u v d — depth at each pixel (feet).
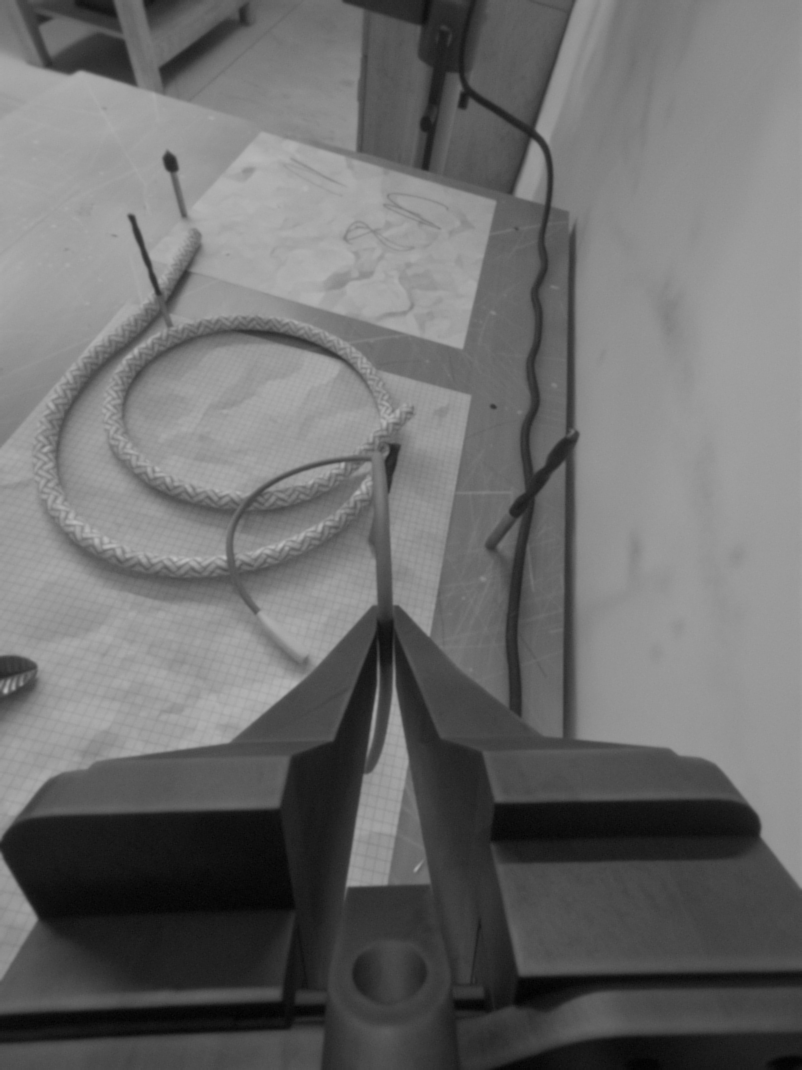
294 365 1.164
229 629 0.820
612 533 0.899
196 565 0.829
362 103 4.326
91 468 0.935
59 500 0.852
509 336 1.360
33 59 7.535
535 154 3.599
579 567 1.005
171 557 0.834
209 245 1.350
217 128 1.690
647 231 1.101
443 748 0.220
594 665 0.844
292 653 0.793
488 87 4.051
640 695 0.694
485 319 1.382
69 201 1.349
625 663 0.751
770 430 0.576
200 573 0.832
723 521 0.615
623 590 0.811
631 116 1.447
